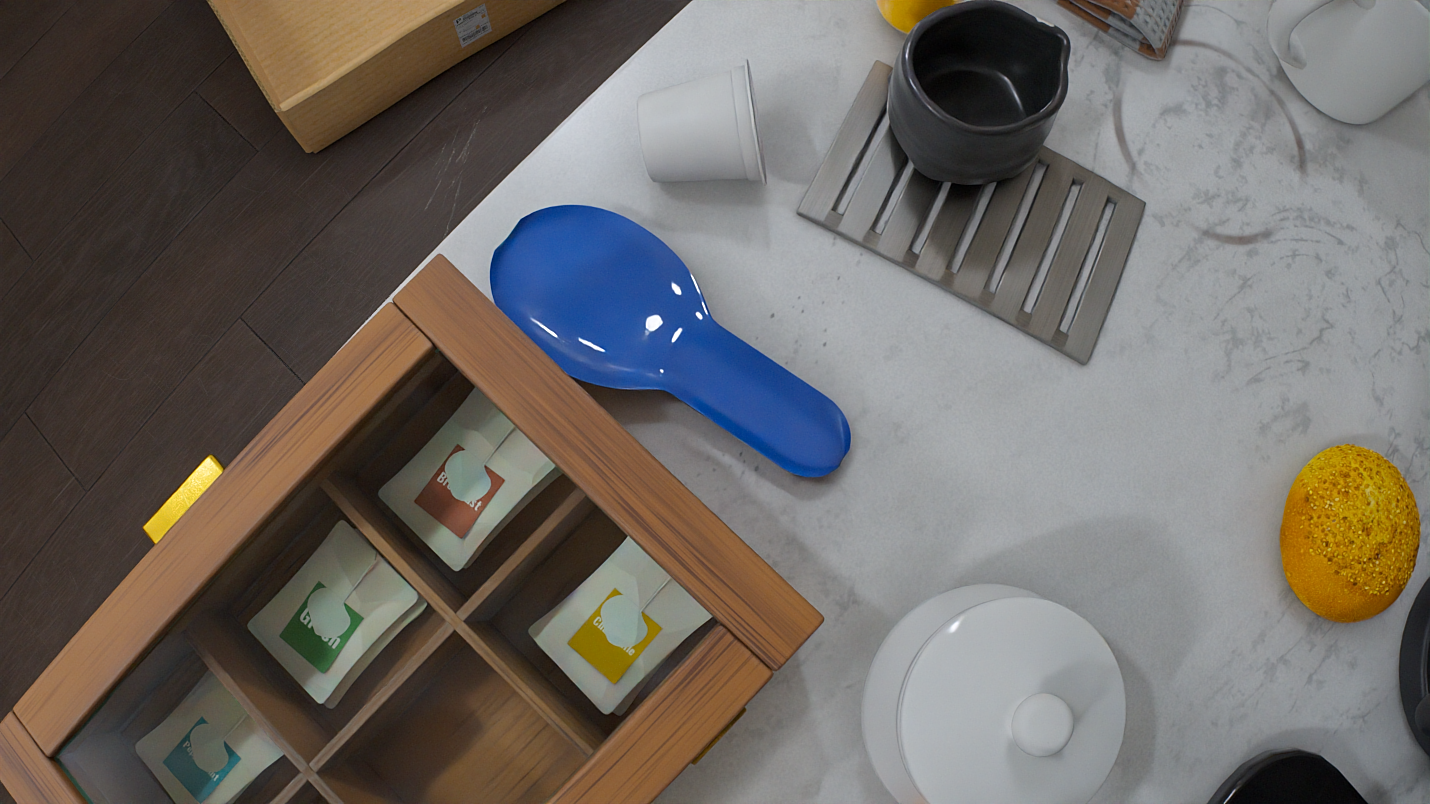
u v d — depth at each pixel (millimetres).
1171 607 363
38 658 1234
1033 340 387
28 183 1393
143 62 1437
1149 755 351
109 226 1375
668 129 366
